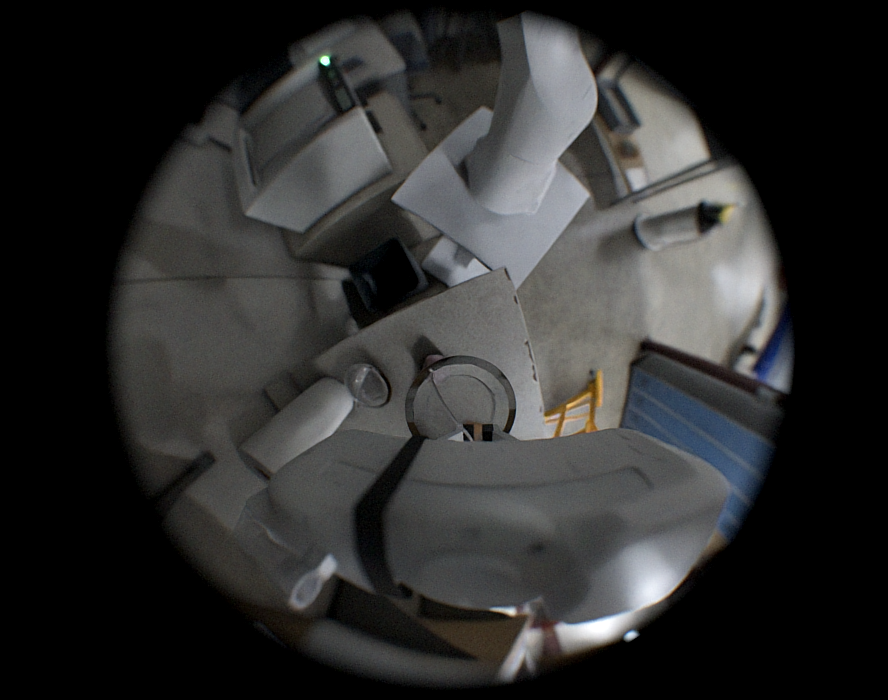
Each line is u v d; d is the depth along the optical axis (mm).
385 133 316
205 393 145
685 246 837
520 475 54
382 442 87
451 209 276
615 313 1162
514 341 306
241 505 122
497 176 187
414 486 55
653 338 1230
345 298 754
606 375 1376
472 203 271
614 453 50
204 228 149
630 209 829
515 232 289
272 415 271
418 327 299
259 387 264
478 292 278
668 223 578
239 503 121
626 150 476
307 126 165
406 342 309
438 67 450
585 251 1009
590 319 1190
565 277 1089
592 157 710
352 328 739
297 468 51
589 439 67
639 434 52
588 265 1044
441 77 502
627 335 1228
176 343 108
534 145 110
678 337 1215
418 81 516
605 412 1554
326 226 424
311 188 277
